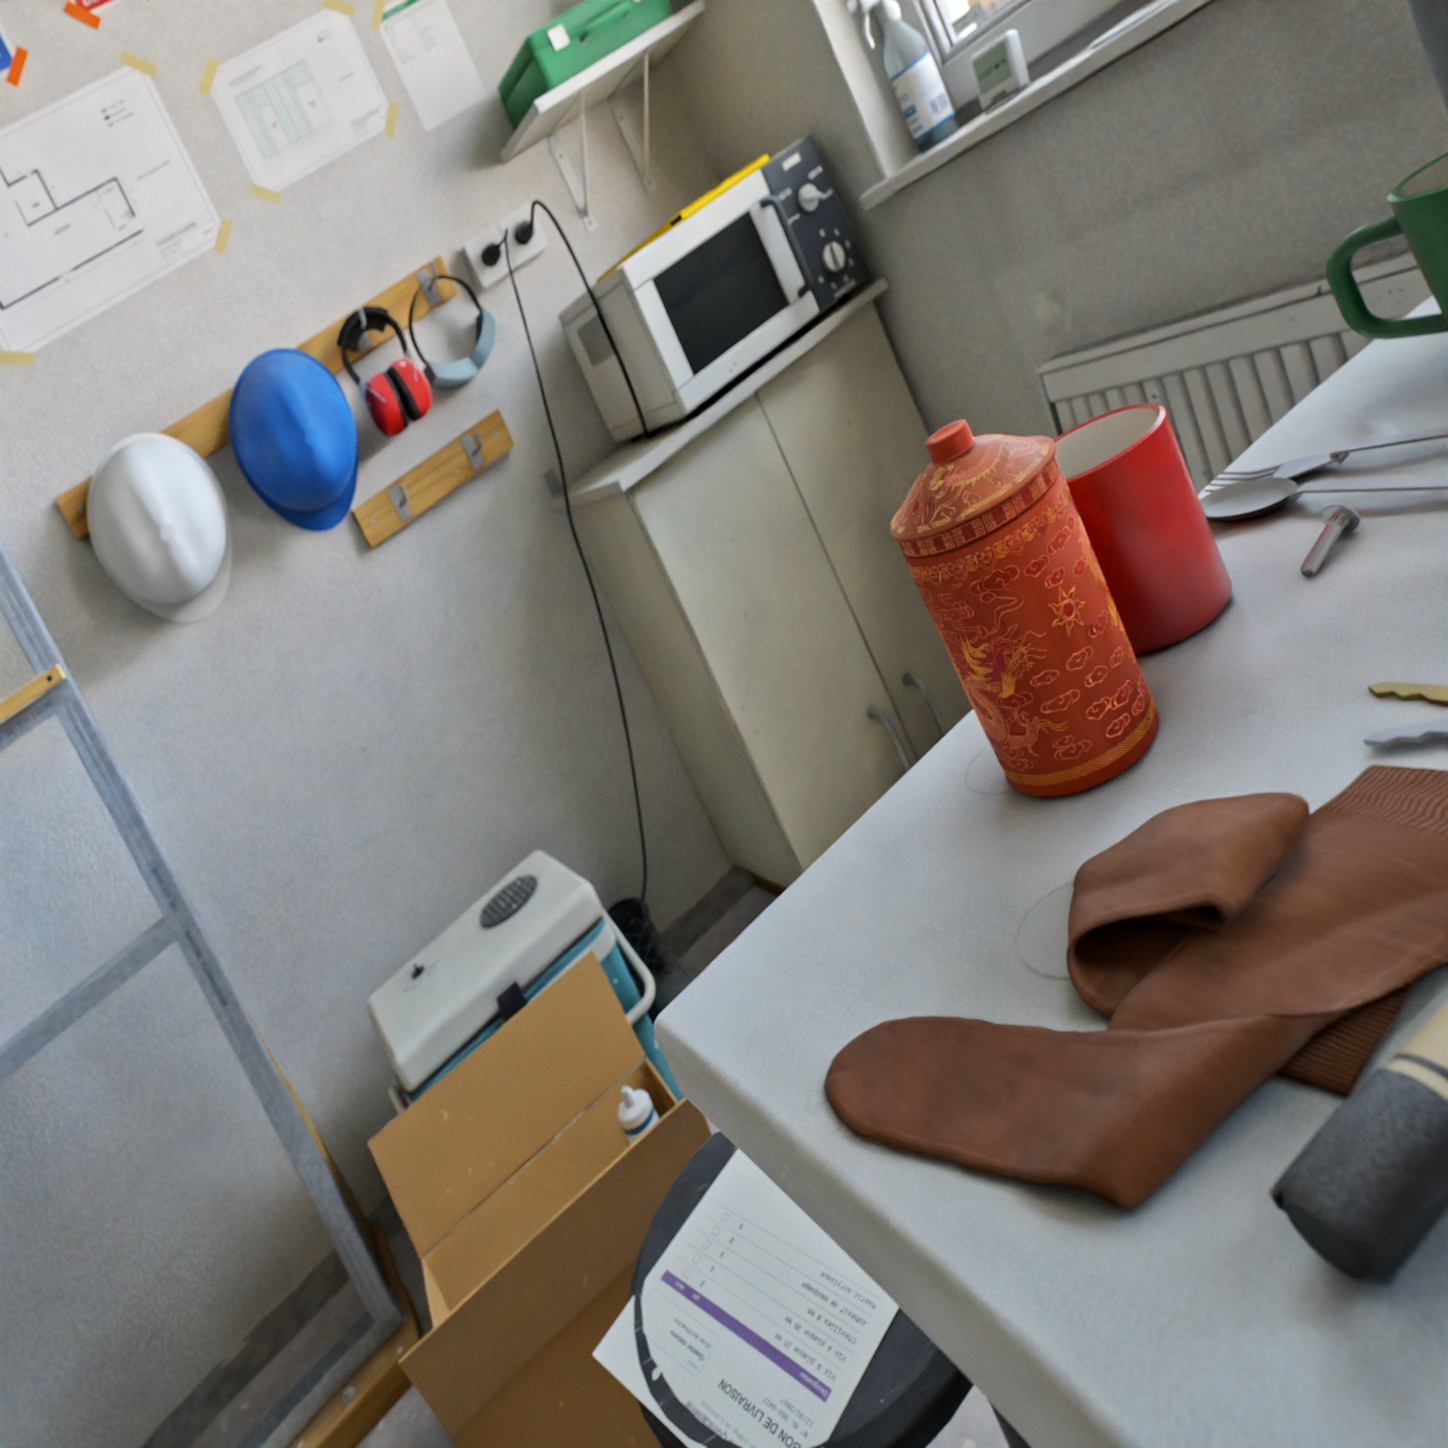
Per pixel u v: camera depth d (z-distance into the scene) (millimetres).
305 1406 1659
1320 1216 299
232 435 1914
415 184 2100
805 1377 722
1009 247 1743
